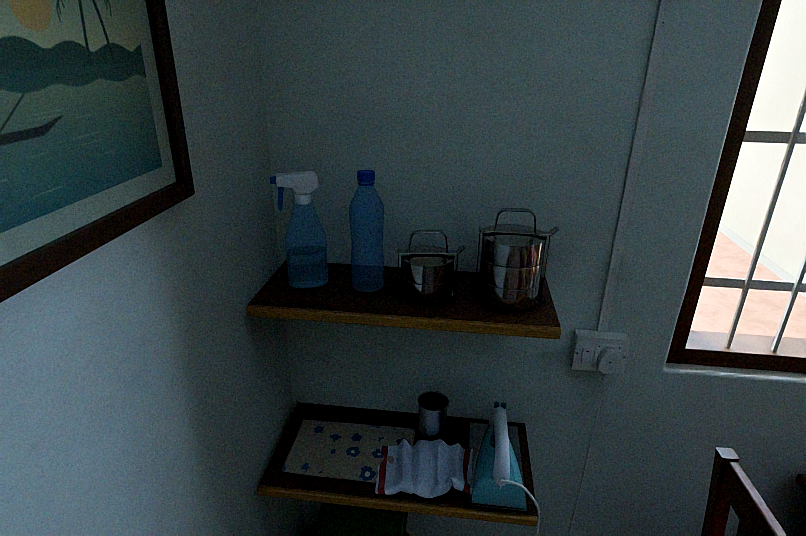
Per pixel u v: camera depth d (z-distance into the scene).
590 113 1.024
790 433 1.265
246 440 1.111
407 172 1.118
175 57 0.756
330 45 1.032
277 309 1.018
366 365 1.337
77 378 0.598
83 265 0.596
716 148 1.021
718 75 0.969
